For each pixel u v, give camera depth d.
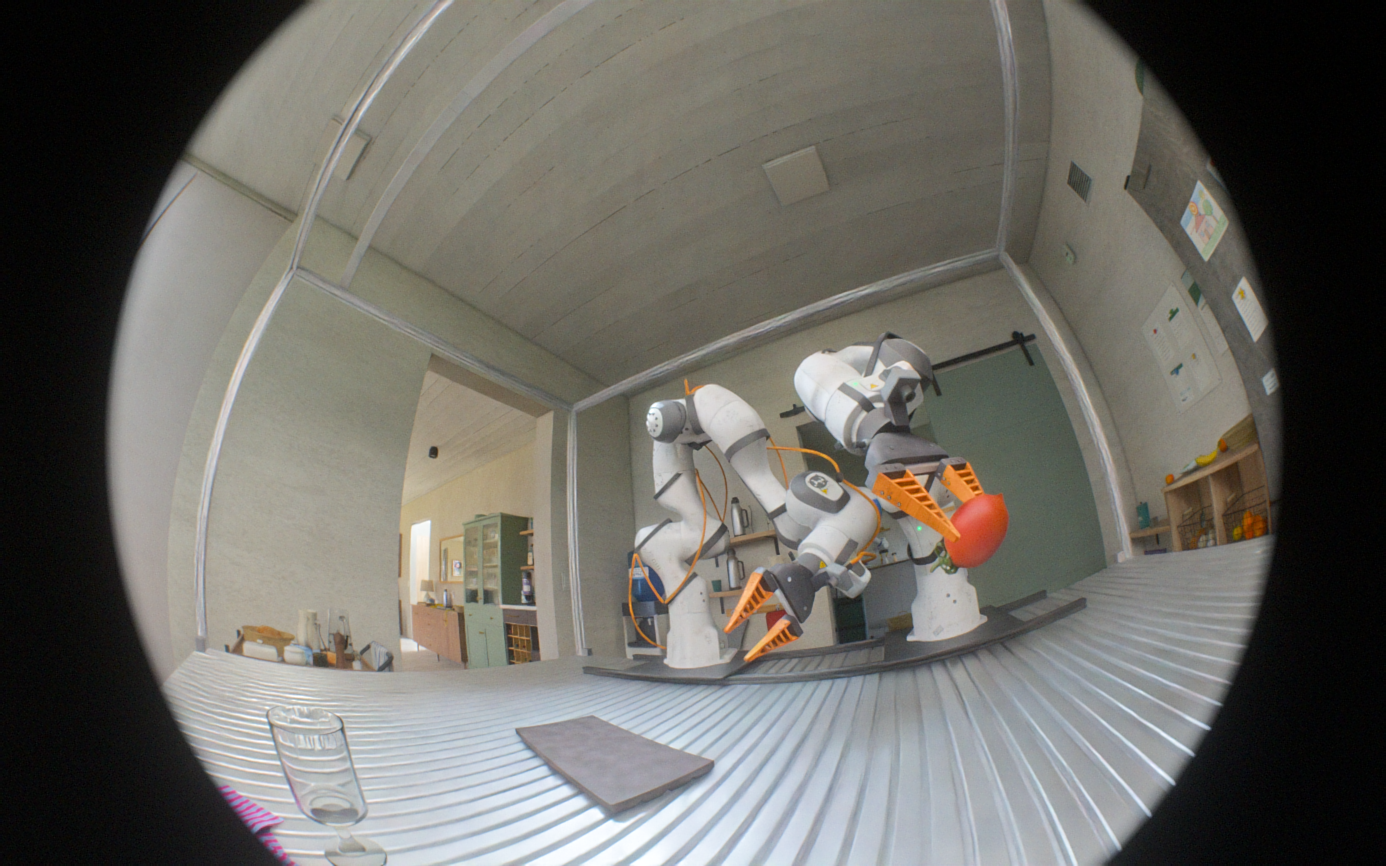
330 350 1.181
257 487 0.741
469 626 3.480
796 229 1.926
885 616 4.295
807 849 0.151
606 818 0.214
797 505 0.622
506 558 3.496
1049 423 1.675
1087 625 0.299
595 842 0.169
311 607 0.843
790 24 0.767
